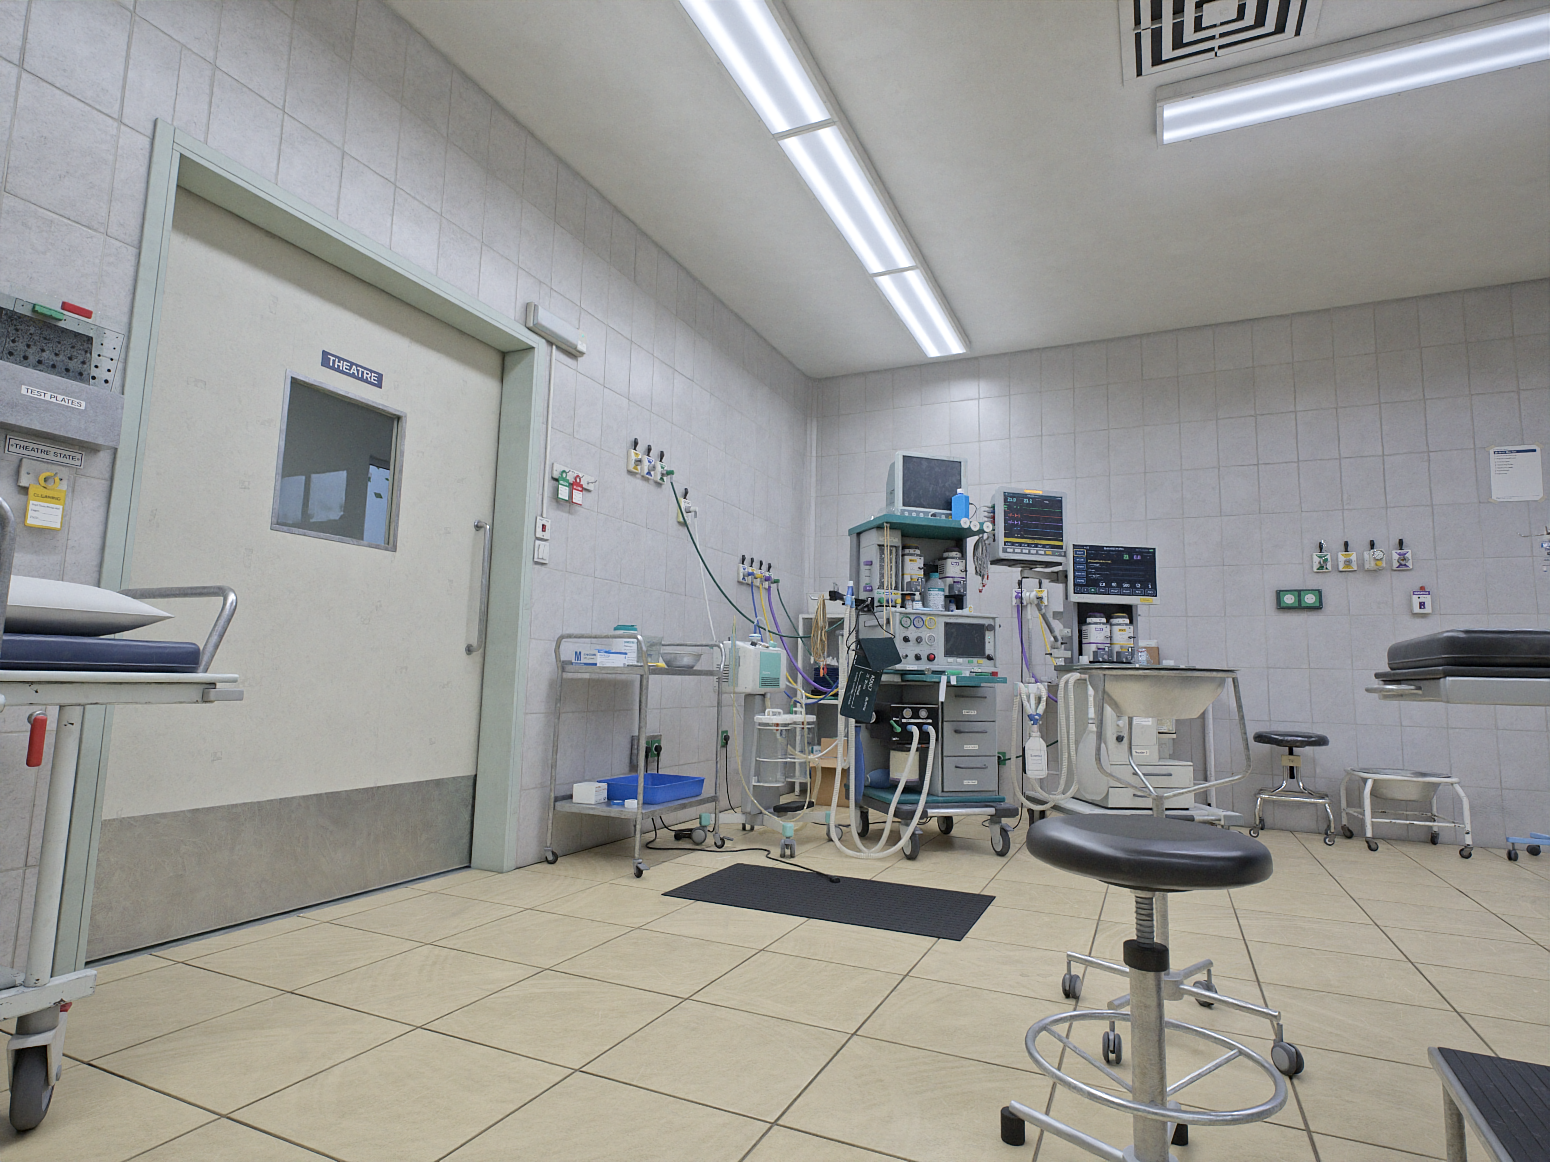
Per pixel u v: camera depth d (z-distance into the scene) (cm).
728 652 399.3
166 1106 145.8
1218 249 428.9
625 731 400.0
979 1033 185.1
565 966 220.8
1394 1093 162.2
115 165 208.6
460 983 206.9
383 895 285.8
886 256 431.7
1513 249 421.7
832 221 399.6
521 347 347.8
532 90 325.1
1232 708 487.8
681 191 390.0
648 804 345.5
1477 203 383.3
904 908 284.5
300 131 254.6
